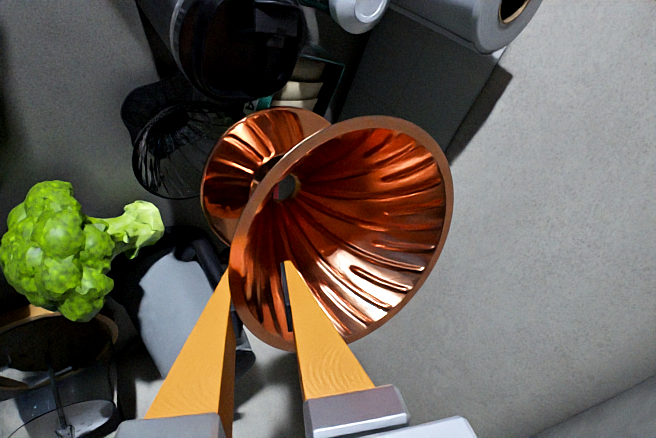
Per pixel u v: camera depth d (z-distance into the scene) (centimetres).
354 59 49.6
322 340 11.1
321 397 8.7
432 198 17.3
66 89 30.3
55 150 33.5
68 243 29.7
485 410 46.4
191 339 11.3
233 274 12.4
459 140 41.8
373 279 19.0
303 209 21.5
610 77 28.4
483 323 44.3
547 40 31.7
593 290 33.2
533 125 34.8
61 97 30.5
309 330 11.6
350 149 15.9
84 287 30.8
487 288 42.9
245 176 20.0
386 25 45.5
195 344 11.1
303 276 18.6
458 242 45.0
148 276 46.3
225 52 20.9
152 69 34.1
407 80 45.0
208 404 8.8
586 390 35.2
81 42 28.5
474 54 37.3
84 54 29.3
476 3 22.1
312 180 20.7
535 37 32.5
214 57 20.7
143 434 7.6
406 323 55.2
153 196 45.5
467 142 41.1
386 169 17.4
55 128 32.1
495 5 23.1
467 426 7.0
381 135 14.2
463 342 47.3
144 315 44.6
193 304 45.0
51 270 28.9
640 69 26.5
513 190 37.9
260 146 19.8
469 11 22.8
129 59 32.1
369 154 16.3
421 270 18.4
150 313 44.3
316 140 12.0
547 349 38.1
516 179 37.4
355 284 19.1
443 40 39.8
